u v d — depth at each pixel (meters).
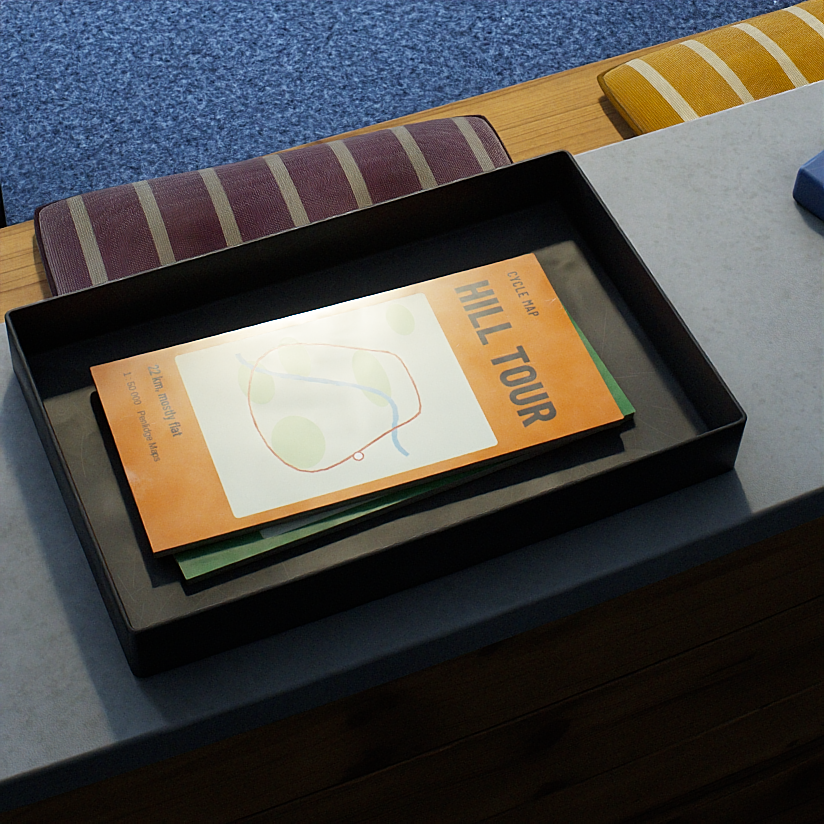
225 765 0.893
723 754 1.147
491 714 0.972
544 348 0.970
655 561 0.907
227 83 2.317
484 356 0.965
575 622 0.942
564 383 0.955
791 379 0.982
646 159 1.090
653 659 1.010
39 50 2.341
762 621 1.040
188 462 0.910
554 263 1.027
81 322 0.964
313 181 1.529
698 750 1.125
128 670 0.845
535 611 0.890
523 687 0.966
